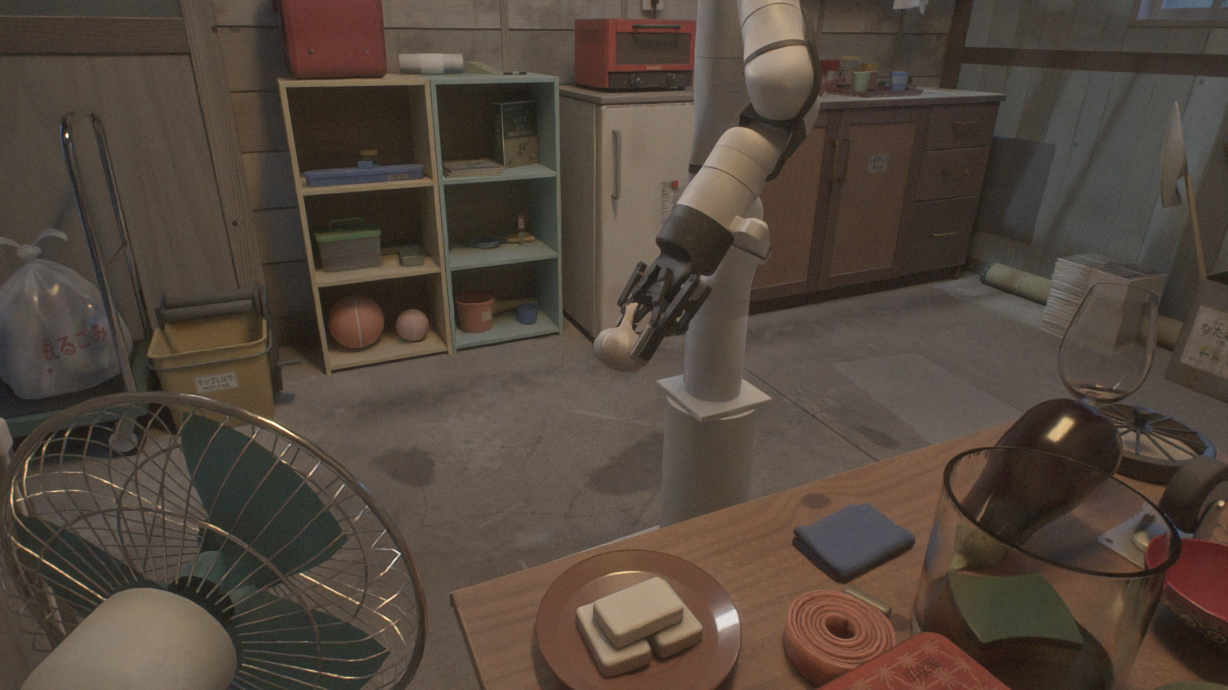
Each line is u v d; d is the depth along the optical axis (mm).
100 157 1869
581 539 1547
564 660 550
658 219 2345
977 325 2703
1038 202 2953
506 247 2513
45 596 814
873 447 1901
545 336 2566
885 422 2024
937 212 2954
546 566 666
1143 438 875
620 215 2280
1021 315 2803
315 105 2227
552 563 670
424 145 2216
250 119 2175
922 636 479
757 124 800
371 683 1202
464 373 2285
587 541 1541
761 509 748
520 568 1462
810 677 546
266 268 2349
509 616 609
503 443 1902
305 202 2317
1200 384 2202
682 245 732
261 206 2276
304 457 1831
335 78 2028
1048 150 2880
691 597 616
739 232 720
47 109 1909
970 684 443
